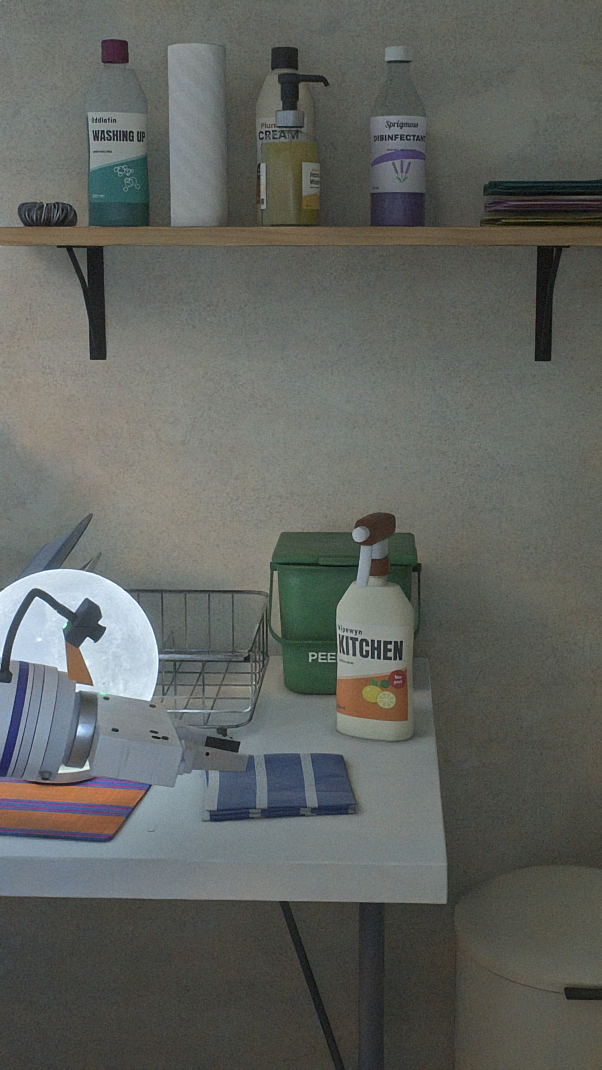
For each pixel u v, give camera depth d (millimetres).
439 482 1872
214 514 1890
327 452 1871
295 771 1451
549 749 1926
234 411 1867
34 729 1149
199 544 1897
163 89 1803
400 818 1347
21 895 1267
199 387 1863
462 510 1877
